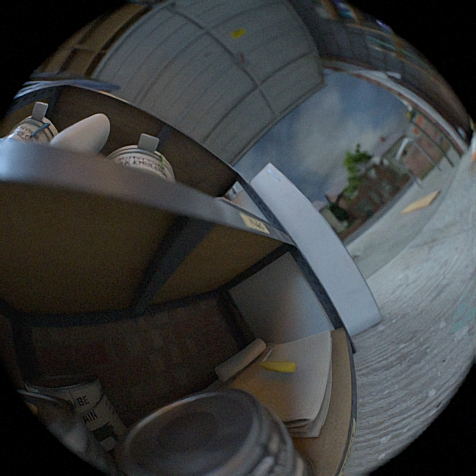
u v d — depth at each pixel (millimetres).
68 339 119
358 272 336
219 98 943
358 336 291
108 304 222
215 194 661
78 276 107
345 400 78
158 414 61
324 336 272
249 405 65
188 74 602
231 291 633
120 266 146
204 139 1325
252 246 326
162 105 781
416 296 180
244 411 62
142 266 174
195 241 144
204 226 129
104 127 102
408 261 357
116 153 130
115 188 52
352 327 327
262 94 1008
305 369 188
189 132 1164
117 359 195
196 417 60
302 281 449
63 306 123
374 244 1232
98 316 223
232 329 543
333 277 386
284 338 474
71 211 57
